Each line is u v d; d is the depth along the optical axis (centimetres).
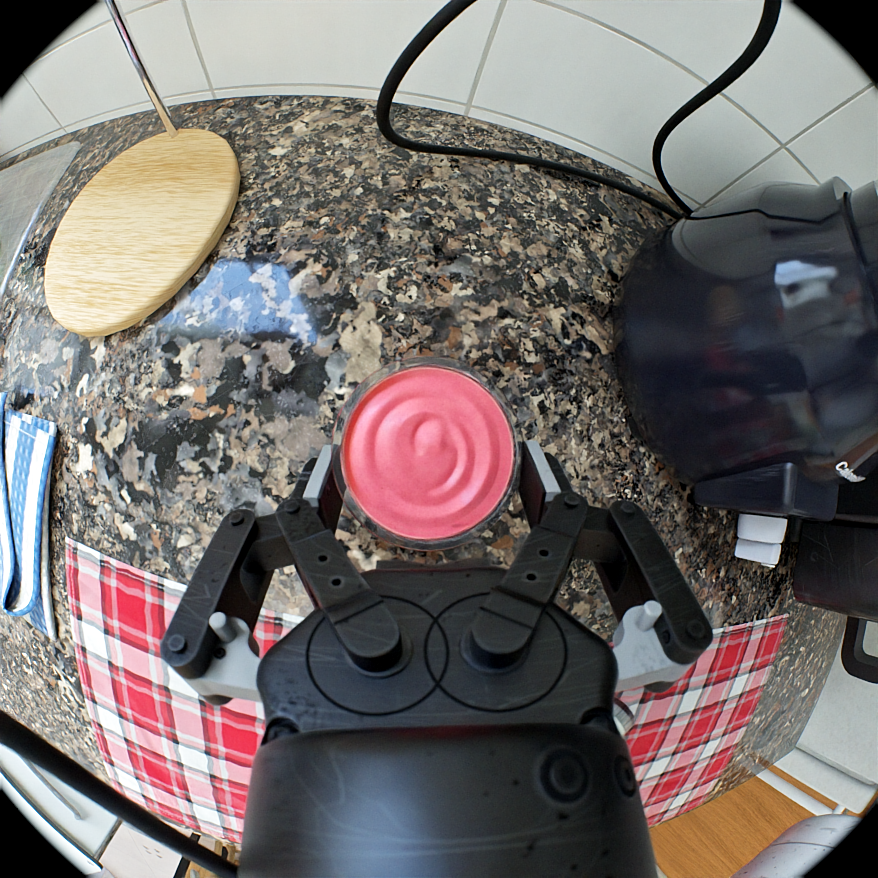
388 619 7.4
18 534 12.7
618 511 11.4
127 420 16.0
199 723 15.4
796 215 8.4
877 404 7.3
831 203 6.8
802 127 9.9
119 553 15.4
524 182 20.5
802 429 10.3
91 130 14.8
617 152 20.3
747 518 15.2
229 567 9.2
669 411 16.2
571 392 20.1
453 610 8.6
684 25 8.0
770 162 14.4
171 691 15.3
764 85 8.9
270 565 11.5
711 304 12.5
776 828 37.5
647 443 19.4
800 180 14.1
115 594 15.1
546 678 6.9
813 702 25.6
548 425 19.8
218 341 17.1
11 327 13.8
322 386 17.9
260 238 17.6
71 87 9.2
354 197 18.6
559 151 21.2
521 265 20.0
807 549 19.4
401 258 18.9
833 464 10.0
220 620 7.7
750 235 10.2
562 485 13.5
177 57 11.7
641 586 9.1
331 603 7.9
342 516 17.8
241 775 15.4
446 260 19.3
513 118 19.8
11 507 12.8
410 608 8.6
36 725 11.6
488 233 19.8
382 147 19.1
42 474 13.6
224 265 17.3
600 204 21.4
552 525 10.9
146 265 15.3
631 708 20.0
